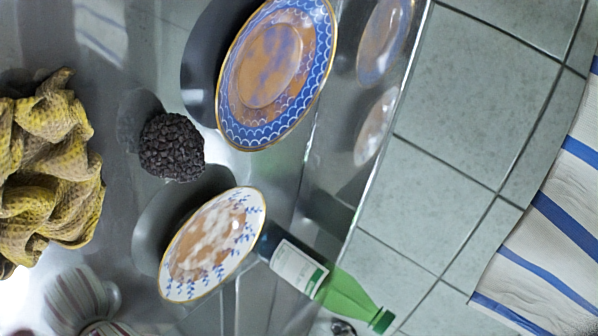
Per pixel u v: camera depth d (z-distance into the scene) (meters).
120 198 0.236
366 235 0.481
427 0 0.286
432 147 0.370
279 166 0.414
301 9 0.279
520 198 0.324
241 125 0.294
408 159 0.394
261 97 0.309
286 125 0.343
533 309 0.212
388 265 0.478
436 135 0.361
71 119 0.151
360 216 0.460
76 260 0.220
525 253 0.199
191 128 0.221
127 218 0.251
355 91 0.373
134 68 0.196
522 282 0.216
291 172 0.448
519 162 0.312
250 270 0.500
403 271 0.466
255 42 0.266
